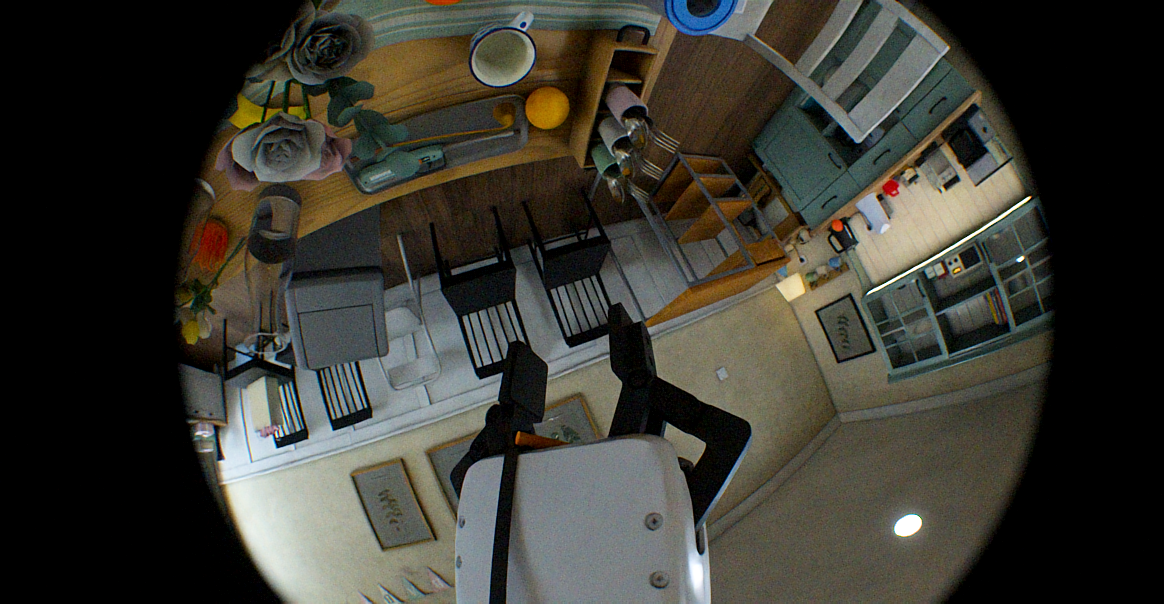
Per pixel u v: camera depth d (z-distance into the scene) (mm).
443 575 1249
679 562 64
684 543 68
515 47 288
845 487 1422
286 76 59
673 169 1954
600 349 2054
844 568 814
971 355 951
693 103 1433
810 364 2519
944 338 1152
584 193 1829
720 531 1738
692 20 244
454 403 1684
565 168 1601
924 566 484
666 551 66
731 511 1856
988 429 755
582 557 70
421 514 1359
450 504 1452
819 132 1456
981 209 835
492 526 87
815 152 1535
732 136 1852
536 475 97
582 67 390
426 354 1745
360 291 726
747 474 1998
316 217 366
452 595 1203
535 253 1965
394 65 241
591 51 351
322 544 1010
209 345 834
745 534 1576
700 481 88
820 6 794
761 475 2020
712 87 1340
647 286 2334
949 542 474
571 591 63
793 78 606
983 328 966
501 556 74
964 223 982
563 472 95
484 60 296
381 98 273
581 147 504
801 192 1765
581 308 2128
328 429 1351
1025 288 558
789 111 1550
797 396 2356
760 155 1939
